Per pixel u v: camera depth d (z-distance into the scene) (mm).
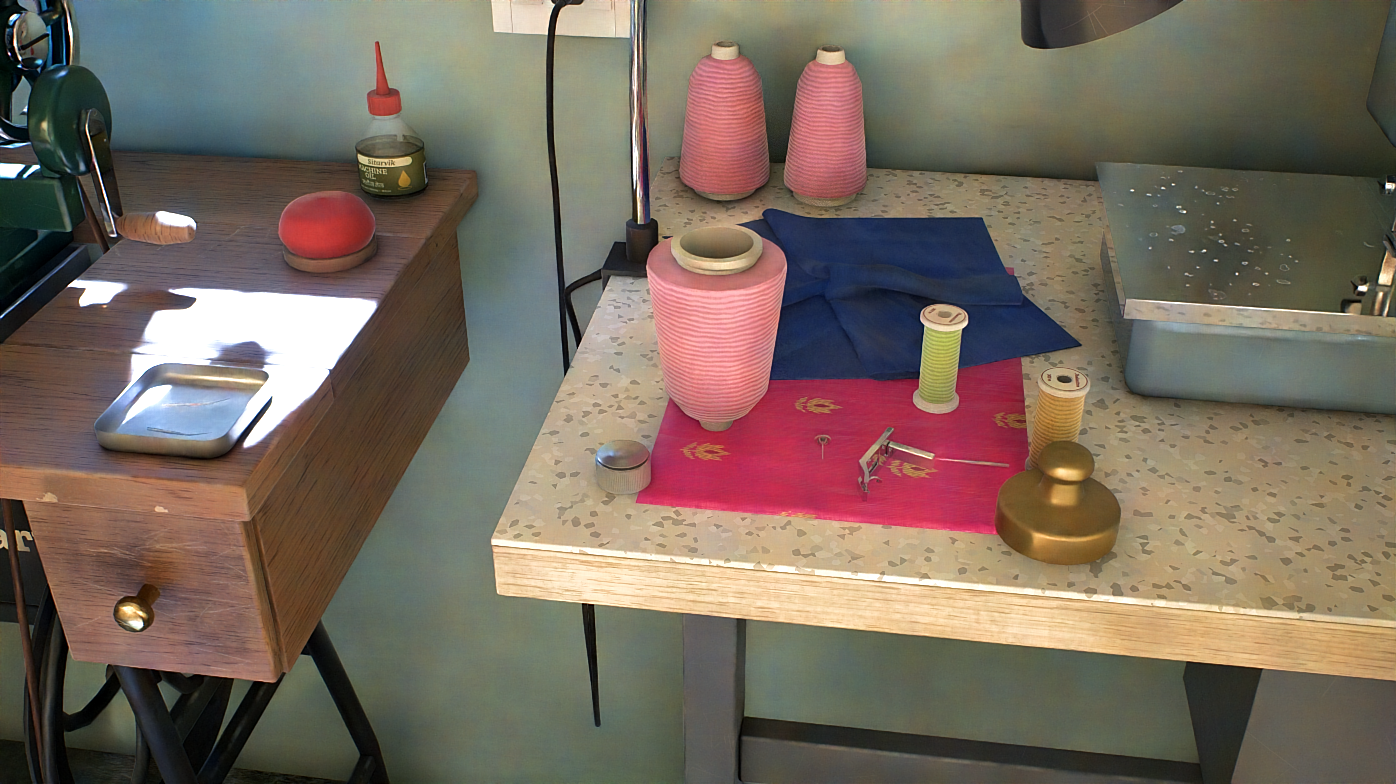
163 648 857
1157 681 1340
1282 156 1058
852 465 746
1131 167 909
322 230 970
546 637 1427
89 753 1624
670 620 1391
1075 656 1339
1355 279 773
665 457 752
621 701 1459
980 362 834
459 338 1164
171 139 1192
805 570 673
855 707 1414
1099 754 1069
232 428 791
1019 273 937
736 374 731
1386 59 762
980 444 762
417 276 1020
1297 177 895
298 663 1501
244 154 1190
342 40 1123
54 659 992
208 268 991
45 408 834
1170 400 801
